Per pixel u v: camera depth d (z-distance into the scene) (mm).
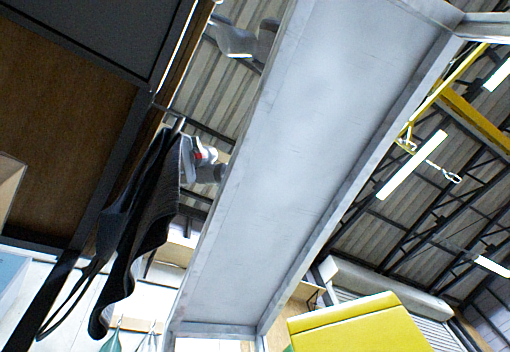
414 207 5264
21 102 576
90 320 542
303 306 3751
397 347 1686
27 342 545
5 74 547
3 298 1703
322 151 733
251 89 3641
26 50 533
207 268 891
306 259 892
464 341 5756
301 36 544
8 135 604
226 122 3806
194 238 3762
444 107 3456
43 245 714
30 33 521
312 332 1850
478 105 4616
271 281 980
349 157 757
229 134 3824
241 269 921
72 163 657
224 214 741
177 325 952
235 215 798
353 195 782
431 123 4551
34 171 653
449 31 597
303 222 857
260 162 718
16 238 692
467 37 584
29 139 615
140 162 554
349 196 781
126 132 599
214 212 733
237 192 756
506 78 4562
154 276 2843
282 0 3311
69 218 731
